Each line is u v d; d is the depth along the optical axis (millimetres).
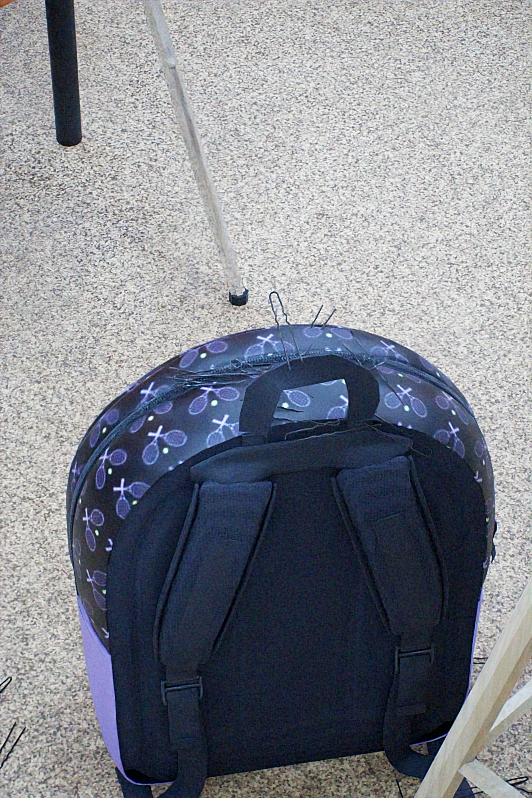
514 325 2190
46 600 1886
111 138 2448
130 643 1574
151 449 1466
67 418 2073
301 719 1680
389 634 1601
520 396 2104
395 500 1489
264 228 2316
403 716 1691
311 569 1553
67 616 1871
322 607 1586
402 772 1732
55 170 2398
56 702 1795
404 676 1640
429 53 2596
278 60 2581
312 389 1463
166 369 1512
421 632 1604
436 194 2368
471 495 1535
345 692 1666
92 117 2482
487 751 1758
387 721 1692
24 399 2095
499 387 2115
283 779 1734
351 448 1467
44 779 1732
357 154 2427
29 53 2589
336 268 2262
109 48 2599
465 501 1538
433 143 2446
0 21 2646
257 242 2297
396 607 1569
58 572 1913
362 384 1431
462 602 1619
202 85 2537
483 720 1463
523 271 2261
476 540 1571
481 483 1529
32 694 1802
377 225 2322
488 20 2657
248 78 2549
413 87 2537
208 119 2480
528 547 1942
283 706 1662
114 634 1564
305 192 2369
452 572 1595
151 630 1567
